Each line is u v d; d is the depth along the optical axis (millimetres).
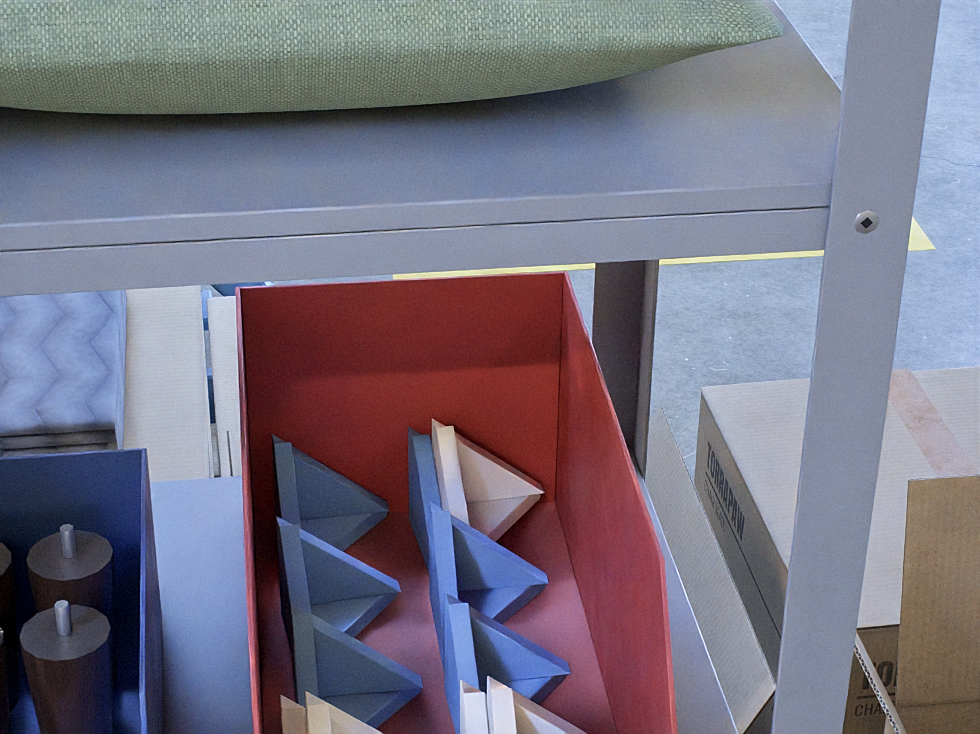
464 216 797
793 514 2138
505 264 811
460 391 1302
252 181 805
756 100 883
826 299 839
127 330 2043
